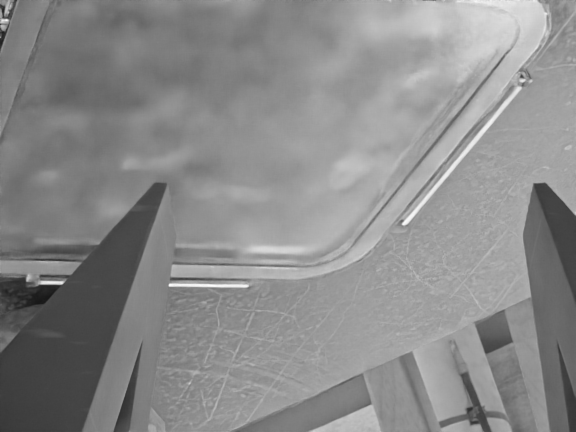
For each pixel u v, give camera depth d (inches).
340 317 24.26
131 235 5.14
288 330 24.20
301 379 26.46
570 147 20.74
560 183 21.74
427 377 81.76
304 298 23.17
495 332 98.10
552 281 5.12
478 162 20.43
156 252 5.31
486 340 98.23
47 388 4.45
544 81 18.82
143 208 5.28
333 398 103.13
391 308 24.47
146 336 5.24
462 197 21.32
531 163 20.88
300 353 25.28
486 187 21.22
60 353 4.60
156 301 5.39
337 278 22.80
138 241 5.11
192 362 24.43
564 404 5.04
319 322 24.23
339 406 102.54
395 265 22.91
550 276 5.15
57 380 4.49
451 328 26.05
